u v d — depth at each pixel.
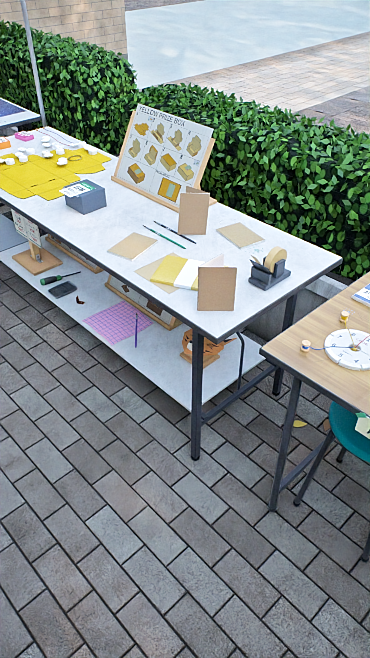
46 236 2.756
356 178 1.798
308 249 1.706
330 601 1.510
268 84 5.924
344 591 1.532
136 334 2.104
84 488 1.801
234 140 2.086
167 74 6.286
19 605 1.503
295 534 1.669
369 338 1.336
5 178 2.149
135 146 2.055
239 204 2.234
